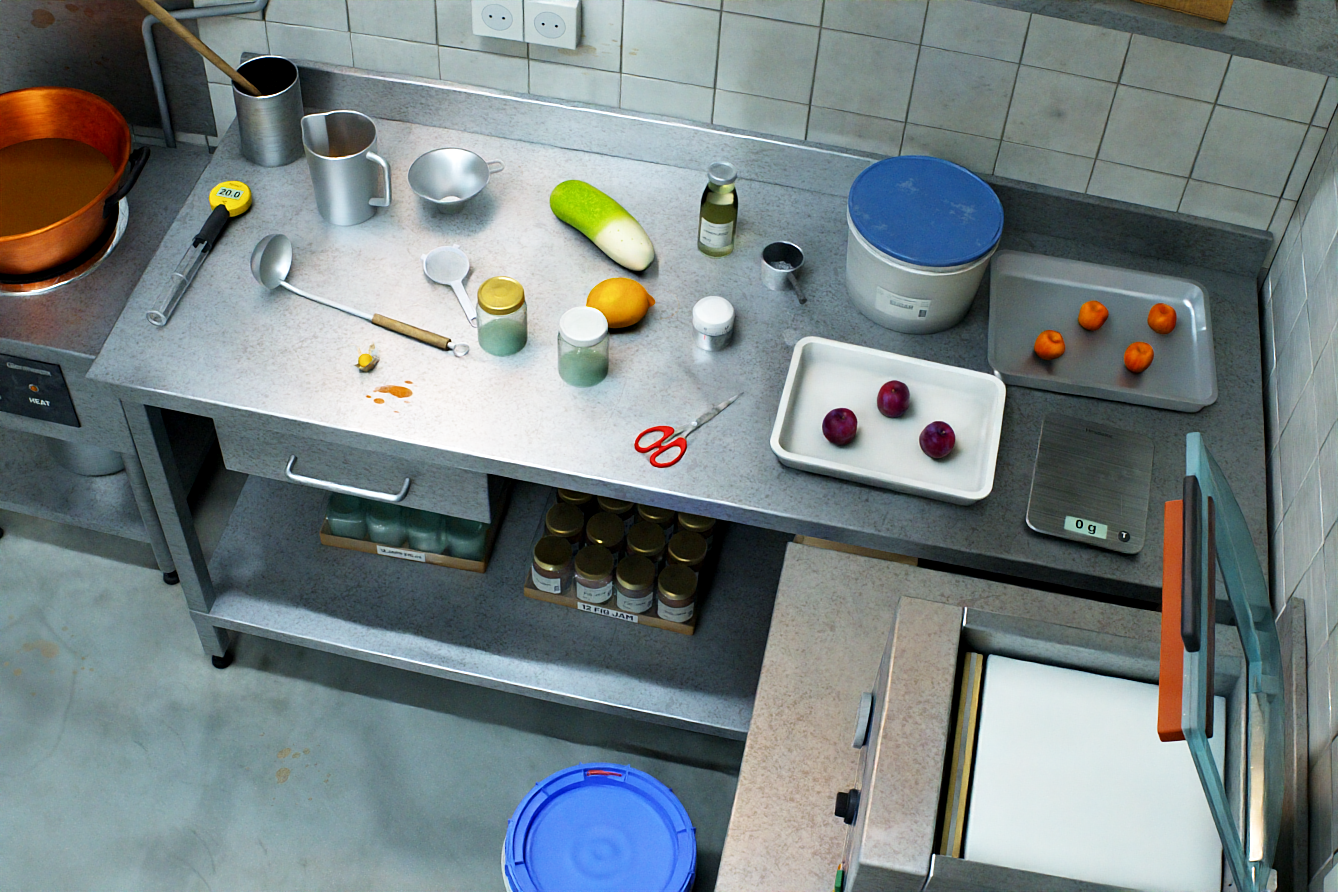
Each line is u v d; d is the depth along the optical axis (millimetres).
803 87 2525
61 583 3131
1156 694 1810
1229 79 2328
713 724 2778
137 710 2962
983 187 2432
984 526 2241
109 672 3010
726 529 3038
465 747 2951
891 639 1817
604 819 2614
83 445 3025
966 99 2472
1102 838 1694
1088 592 2978
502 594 2927
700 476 2277
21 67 2830
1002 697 1803
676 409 2351
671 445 2303
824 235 2591
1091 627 2142
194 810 2841
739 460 2297
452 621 2886
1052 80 2408
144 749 2912
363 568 2949
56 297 2636
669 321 2459
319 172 2474
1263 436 2366
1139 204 2544
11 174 2719
